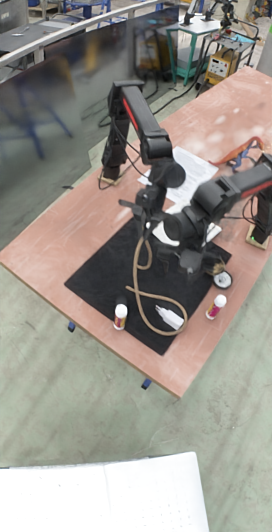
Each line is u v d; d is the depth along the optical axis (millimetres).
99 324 1011
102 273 1093
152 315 1038
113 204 1244
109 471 852
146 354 979
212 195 712
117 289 1070
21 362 1753
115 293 1062
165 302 1063
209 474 1541
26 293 1958
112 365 1801
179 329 1013
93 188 1276
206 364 1850
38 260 1098
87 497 796
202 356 990
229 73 3015
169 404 1721
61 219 1189
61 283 1066
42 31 2713
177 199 1287
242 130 1584
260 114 1697
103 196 1260
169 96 3162
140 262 1126
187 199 1292
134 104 858
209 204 717
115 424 1643
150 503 812
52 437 1574
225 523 1401
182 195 1300
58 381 1726
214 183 726
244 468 1563
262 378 1830
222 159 1371
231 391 1781
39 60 1660
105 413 1668
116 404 1697
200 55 2870
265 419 1709
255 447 1625
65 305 1030
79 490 804
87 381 1743
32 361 1763
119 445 1590
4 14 2690
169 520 788
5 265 1078
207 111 1635
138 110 852
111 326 1012
